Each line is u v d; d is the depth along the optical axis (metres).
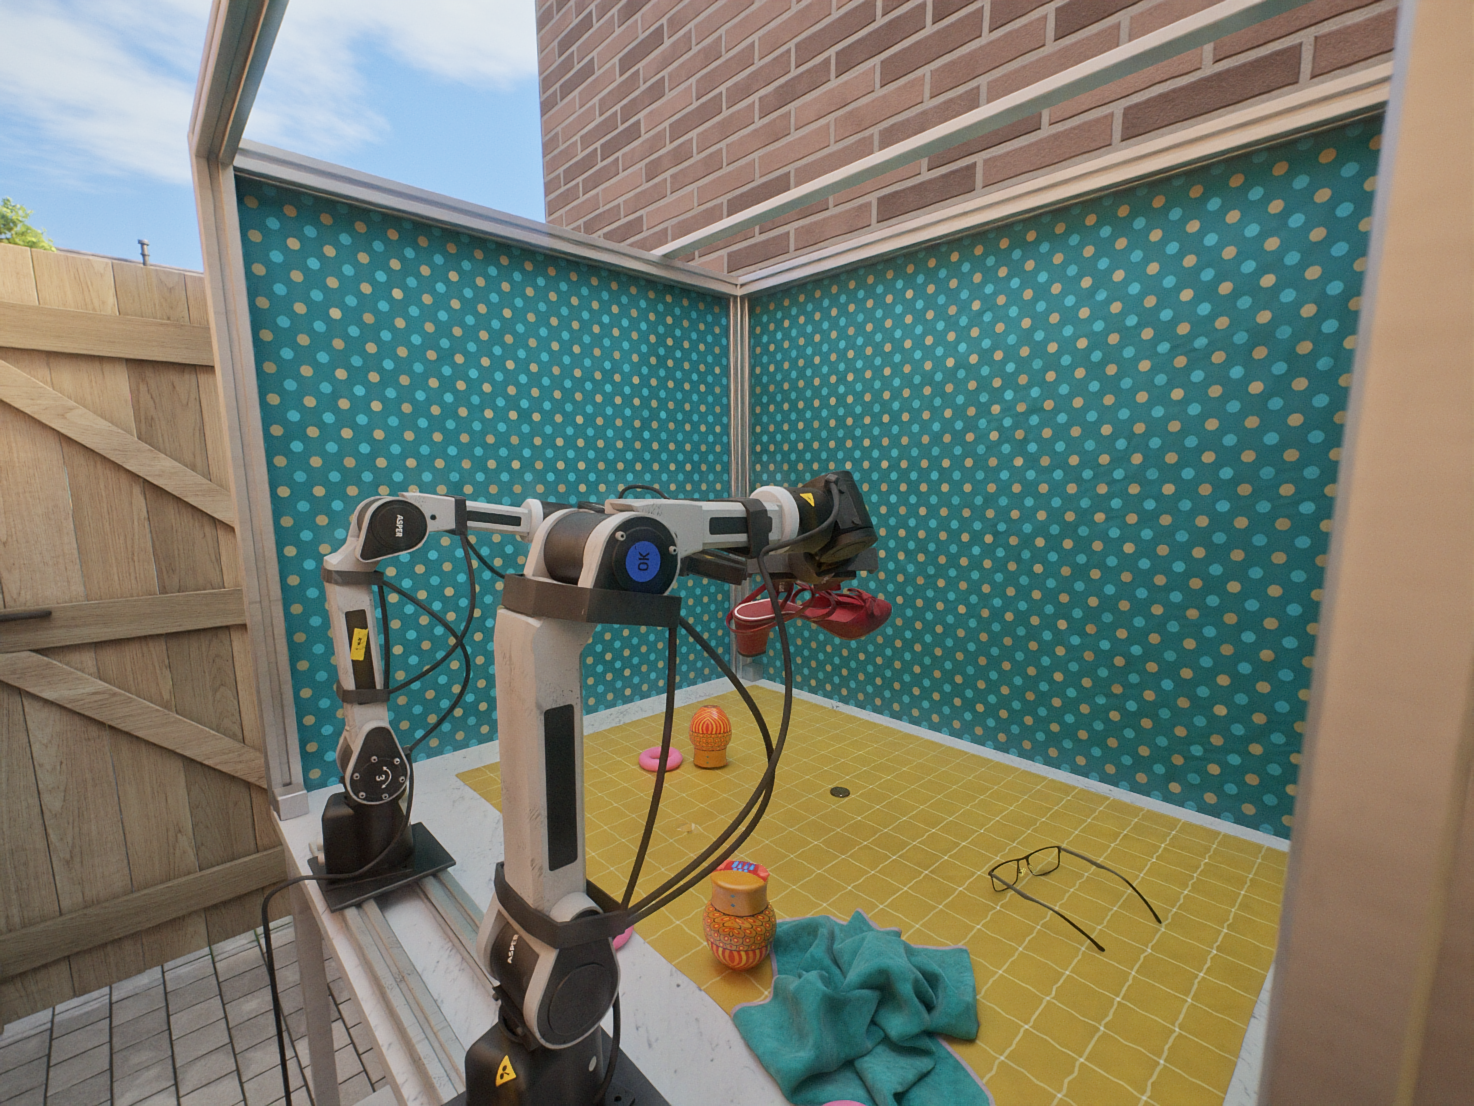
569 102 2.027
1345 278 0.787
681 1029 0.584
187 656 1.664
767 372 1.490
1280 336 0.836
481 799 1.007
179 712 1.664
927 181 1.220
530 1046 0.416
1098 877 0.803
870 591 1.347
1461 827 0.083
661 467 1.428
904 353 1.230
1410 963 0.082
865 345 1.291
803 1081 0.526
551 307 1.218
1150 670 0.986
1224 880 0.797
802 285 1.390
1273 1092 0.094
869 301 1.274
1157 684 0.981
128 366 1.533
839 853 0.857
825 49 1.347
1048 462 1.061
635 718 1.347
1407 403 0.077
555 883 0.419
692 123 1.649
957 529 1.190
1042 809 0.969
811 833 0.905
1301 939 0.089
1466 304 0.073
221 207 0.863
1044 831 0.909
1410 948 0.082
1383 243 0.077
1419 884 0.080
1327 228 0.793
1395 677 0.080
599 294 1.283
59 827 1.534
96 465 1.513
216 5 0.606
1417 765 0.079
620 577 0.404
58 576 1.490
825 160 1.377
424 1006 0.573
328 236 0.971
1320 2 0.823
